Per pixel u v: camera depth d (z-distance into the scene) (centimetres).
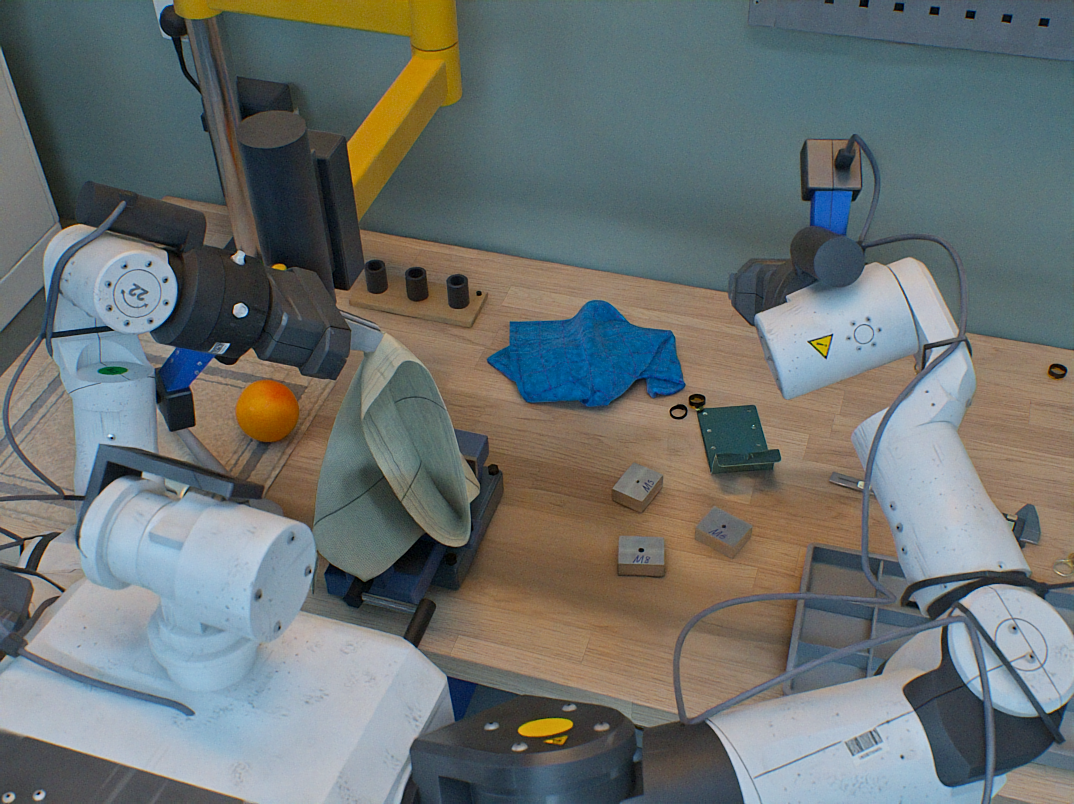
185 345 108.1
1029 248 163.9
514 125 175.3
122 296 99.4
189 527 69.7
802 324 90.7
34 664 76.0
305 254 124.9
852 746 72.9
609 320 175.7
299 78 181.2
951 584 81.8
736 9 154.9
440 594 144.5
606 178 176.3
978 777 73.3
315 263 126.3
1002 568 81.5
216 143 170.5
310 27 175.1
